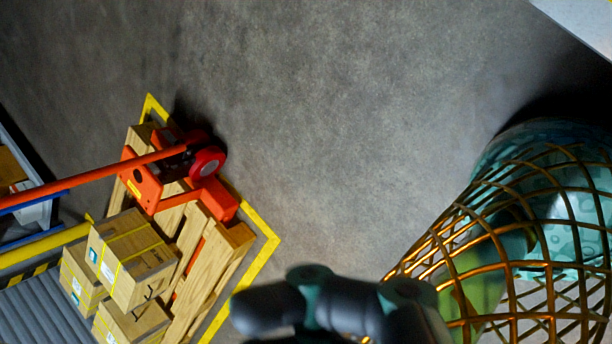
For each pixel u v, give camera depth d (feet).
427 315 0.293
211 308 7.824
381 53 4.345
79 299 7.942
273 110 5.468
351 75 4.630
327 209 5.405
